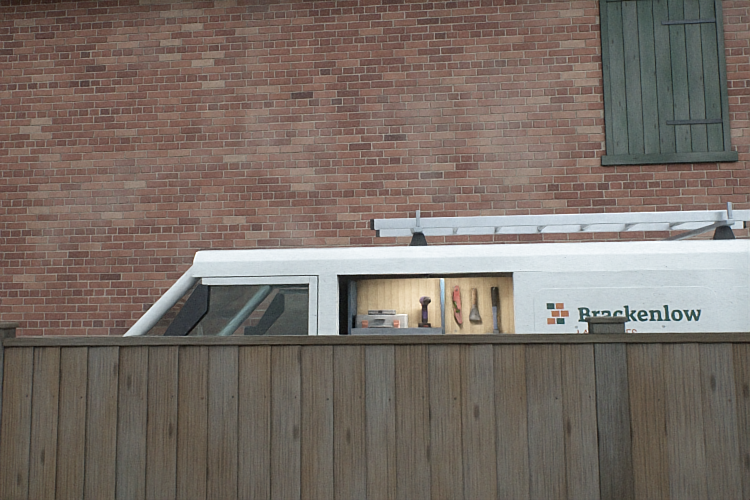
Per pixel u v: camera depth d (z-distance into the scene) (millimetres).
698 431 1881
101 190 6172
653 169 5664
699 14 5747
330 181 5950
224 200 6039
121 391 2075
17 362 2118
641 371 1917
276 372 2029
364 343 2000
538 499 1914
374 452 1975
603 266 3450
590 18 5848
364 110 5982
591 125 5758
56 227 6181
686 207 5605
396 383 1989
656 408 1901
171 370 2061
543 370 1946
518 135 5814
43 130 6290
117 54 6288
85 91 6287
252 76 6128
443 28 5980
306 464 1993
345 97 6015
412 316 4107
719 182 5597
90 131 6238
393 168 5902
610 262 3451
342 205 5921
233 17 6203
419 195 5857
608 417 1911
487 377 1958
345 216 5903
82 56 6324
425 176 5867
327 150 5982
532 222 3721
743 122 5624
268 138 6054
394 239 5838
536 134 5798
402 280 4136
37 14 6417
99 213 6150
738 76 5666
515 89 5860
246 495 2002
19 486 2076
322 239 5906
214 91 6148
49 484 2065
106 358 2087
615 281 3355
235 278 3646
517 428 1936
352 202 5911
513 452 1931
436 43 5973
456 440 1951
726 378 1889
